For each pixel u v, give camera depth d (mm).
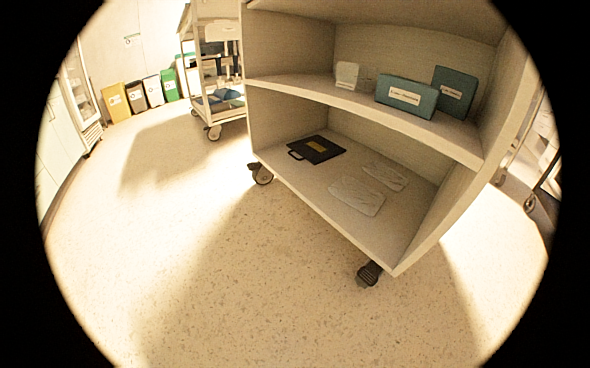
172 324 285
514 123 83
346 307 366
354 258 481
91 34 893
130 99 1790
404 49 415
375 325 320
